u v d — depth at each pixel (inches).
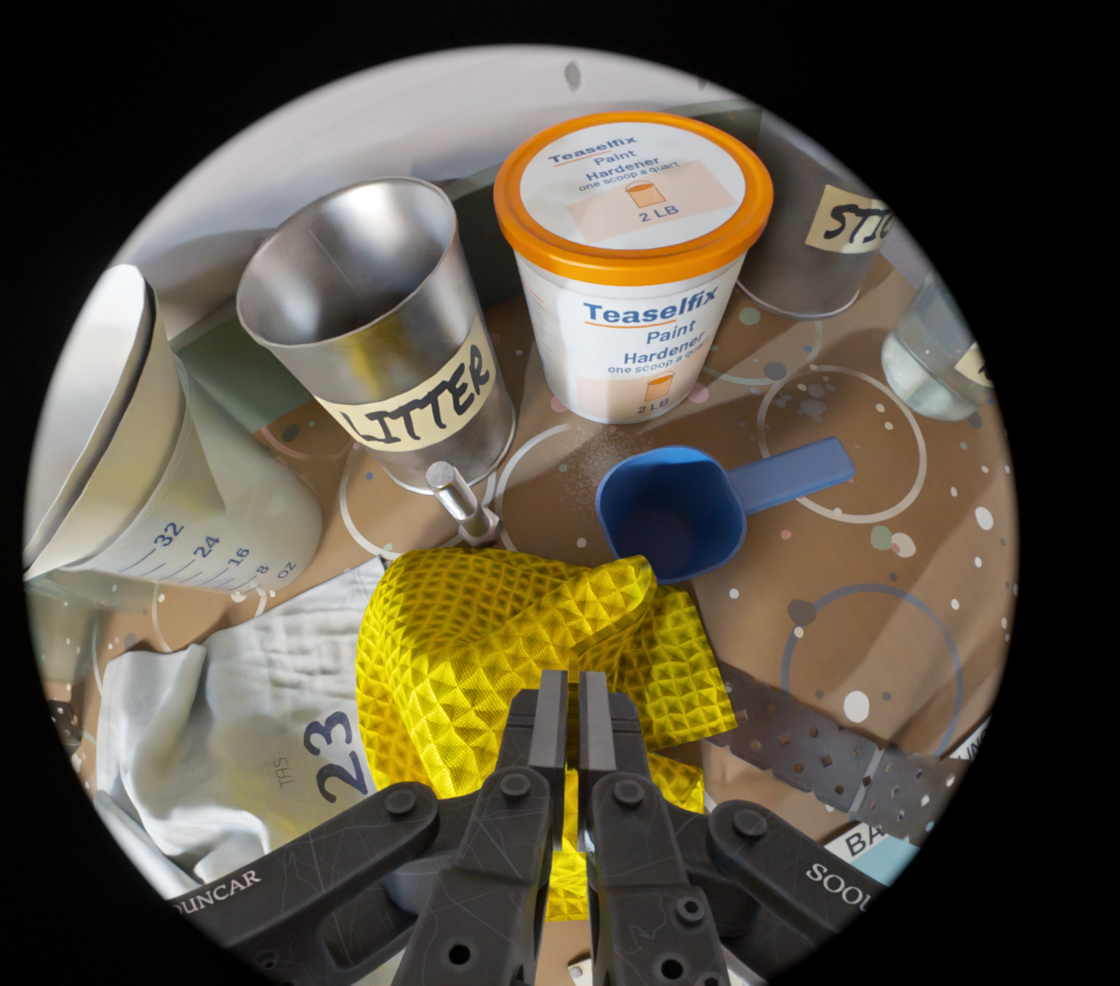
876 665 8.36
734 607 9.21
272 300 7.43
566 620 6.22
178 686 9.55
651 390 9.44
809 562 9.20
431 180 9.41
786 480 7.83
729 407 10.54
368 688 9.22
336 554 11.12
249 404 11.81
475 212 9.78
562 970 7.68
